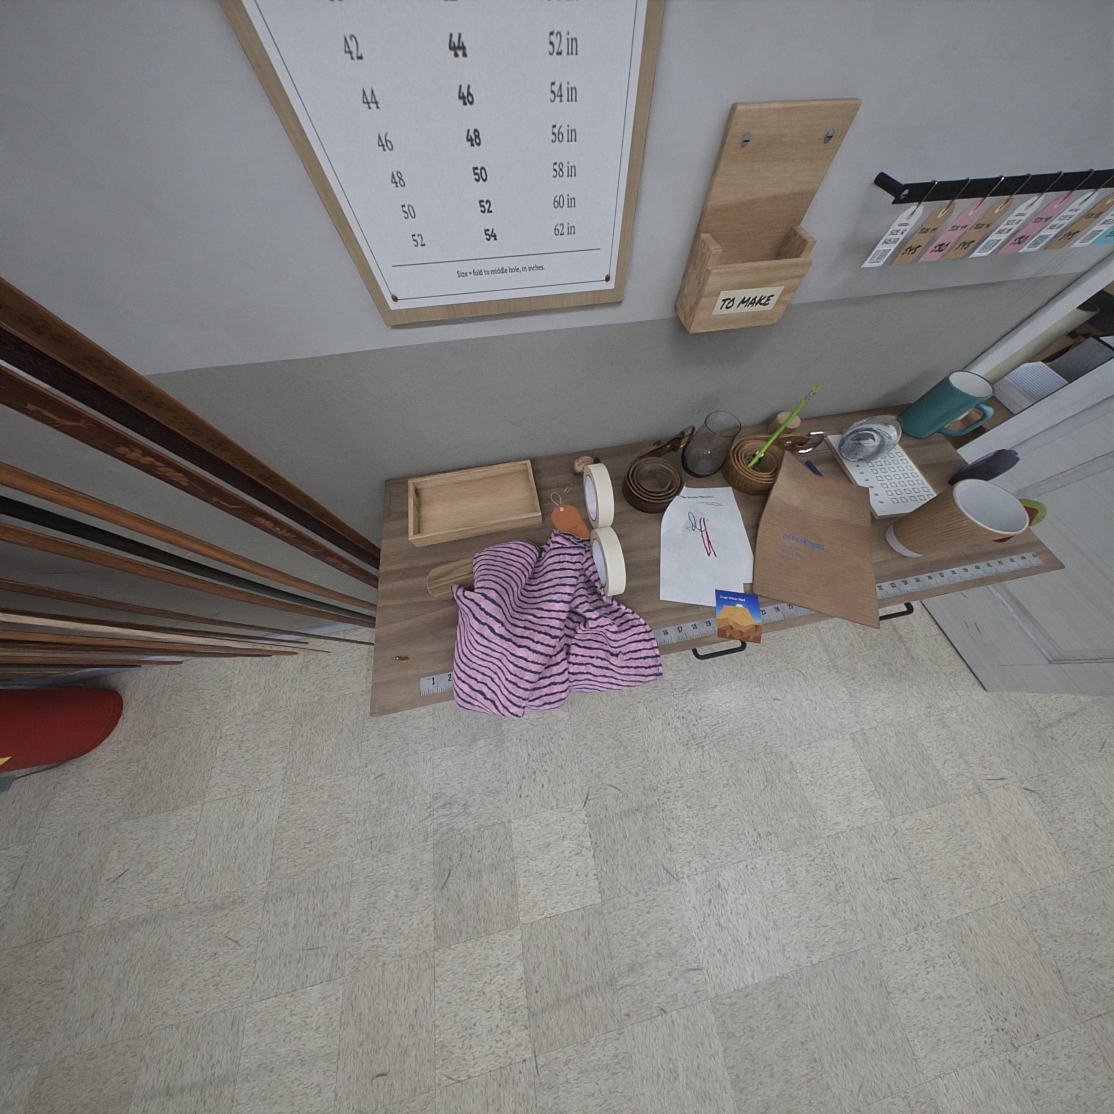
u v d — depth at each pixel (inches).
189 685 48.15
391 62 7.75
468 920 37.53
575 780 43.58
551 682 15.72
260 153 8.72
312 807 41.96
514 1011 34.52
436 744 45.22
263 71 7.55
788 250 12.74
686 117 9.64
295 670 49.26
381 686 15.96
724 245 12.59
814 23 8.57
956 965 36.42
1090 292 18.33
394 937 36.85
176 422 12.05
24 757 38.48
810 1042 33.84
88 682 48.16
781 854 40.47
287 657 50.07
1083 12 9.30
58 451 15.30
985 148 11.74
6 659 23.29
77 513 19.04
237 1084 32.20
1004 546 19.88
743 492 21.30
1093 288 18.11
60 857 39.51
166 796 42.27
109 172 8.52
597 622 15.23
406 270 11.45
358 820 41.43
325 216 10.03
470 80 8.19
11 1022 33.76
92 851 39.79
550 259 12.00
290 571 30.94
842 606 17.82
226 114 8.09
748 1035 33.99
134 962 35.75
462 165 9.46
